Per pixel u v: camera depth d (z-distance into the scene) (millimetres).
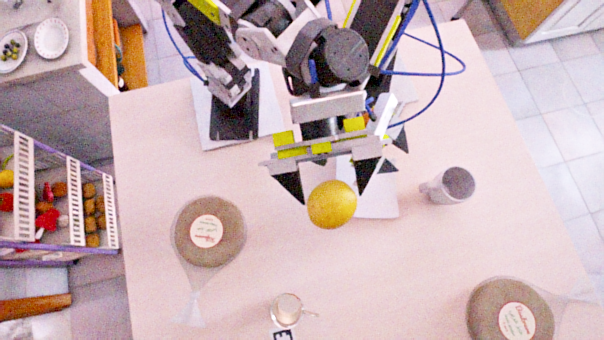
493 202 759
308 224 742
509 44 1963
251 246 727
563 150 1762
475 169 782
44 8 1064
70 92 1145
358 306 692
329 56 344
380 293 699
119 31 1864
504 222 745
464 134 809
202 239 686
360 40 359
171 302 691
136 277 706
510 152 796
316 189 480
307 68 387
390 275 710
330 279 707
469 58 874
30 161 1085
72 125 1345
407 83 836
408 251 725
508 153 795
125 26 1875
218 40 590
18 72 992
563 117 1821
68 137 1424
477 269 715
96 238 1498
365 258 721
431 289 702
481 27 1998
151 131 806
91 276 1557
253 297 696
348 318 685
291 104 361
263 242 729
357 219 746
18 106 1140
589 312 688
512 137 807
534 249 728
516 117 1818
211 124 788
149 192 761
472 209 754
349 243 730
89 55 1157
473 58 874
